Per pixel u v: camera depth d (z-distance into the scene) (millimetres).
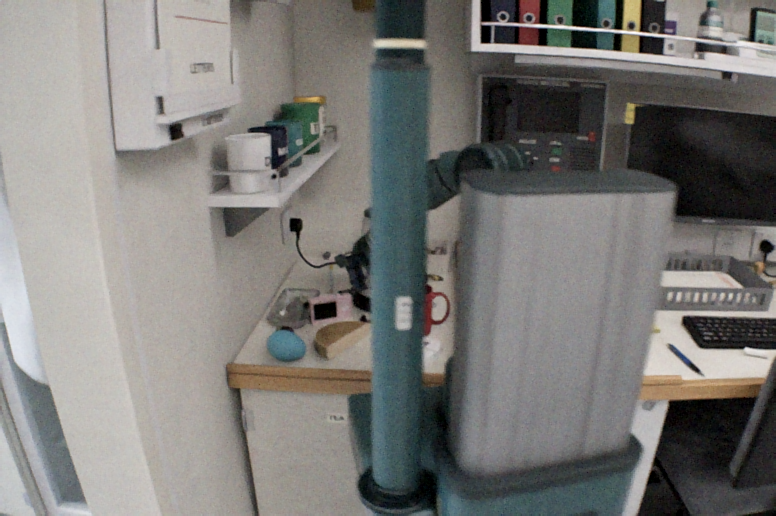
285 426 1119
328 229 1675
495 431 530
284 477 1167
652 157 1358
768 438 887
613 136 1517
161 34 594
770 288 1280
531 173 514
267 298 1346
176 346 835
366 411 777
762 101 1437
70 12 509
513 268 473
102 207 598
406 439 577
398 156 476
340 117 1560
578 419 546
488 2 1244
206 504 942
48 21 513
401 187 485
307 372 1035
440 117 1540
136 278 707
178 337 843
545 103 1403
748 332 1143
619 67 1209
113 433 687
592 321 508
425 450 696
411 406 566
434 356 1092
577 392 533
